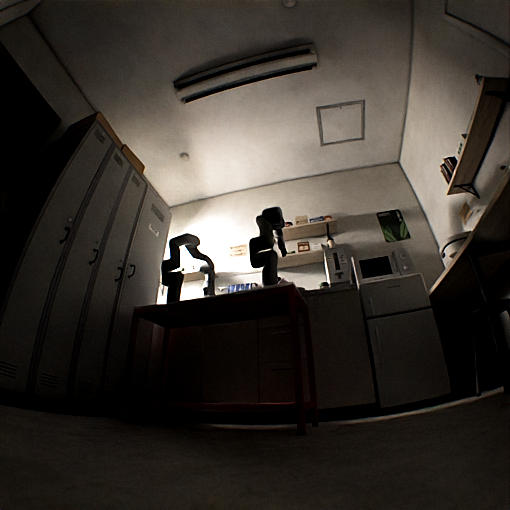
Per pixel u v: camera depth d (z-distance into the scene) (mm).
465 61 1114
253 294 1329
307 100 2220
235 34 1694
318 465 452
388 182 2710
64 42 1507
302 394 1005
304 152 2751
